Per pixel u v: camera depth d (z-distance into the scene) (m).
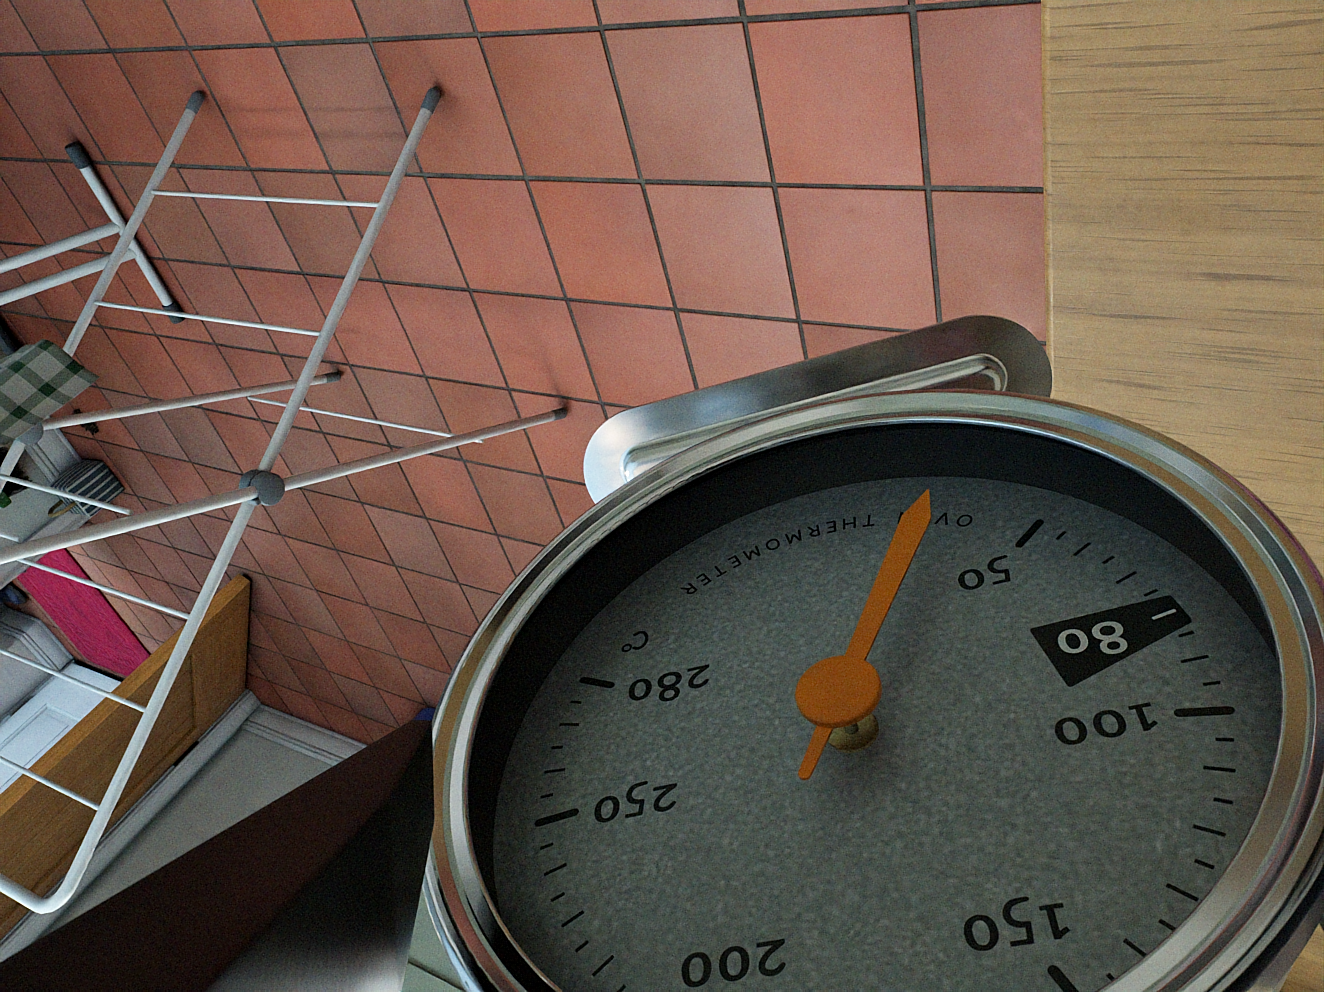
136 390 2.701
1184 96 0.238
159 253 2.236
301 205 1.907
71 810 3.084
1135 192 0.256
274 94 1.756
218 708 3.653
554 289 1.731
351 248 1.917
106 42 1.883
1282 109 0.231
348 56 1.624
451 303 1.880
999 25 1.143
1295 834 0.072
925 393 0.119
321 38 1.627
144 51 1.848
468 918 0.088
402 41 1.554
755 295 1.536
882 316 1.453
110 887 3.416
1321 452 0.276
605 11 1.360
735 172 1.419
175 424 2.720
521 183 1.617
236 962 0.051
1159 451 0.102
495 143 1.591
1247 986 0.067
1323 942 0.400
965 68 1.188
